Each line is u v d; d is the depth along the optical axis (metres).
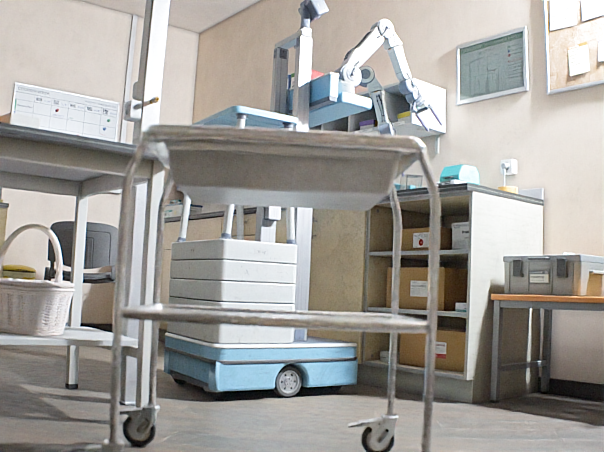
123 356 2.297
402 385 2.928
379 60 4.025
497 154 3.280
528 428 2.122
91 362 3.331
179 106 5.778
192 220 4.451
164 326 4.636
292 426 2.084
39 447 1.586
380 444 1.723
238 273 2.530
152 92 2.395
